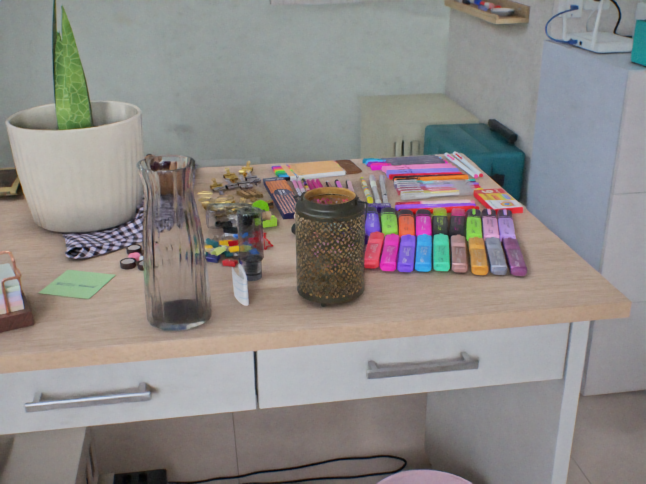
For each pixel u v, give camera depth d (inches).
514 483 52.03
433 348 41.24
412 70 121.45
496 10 92.35
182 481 71.37
